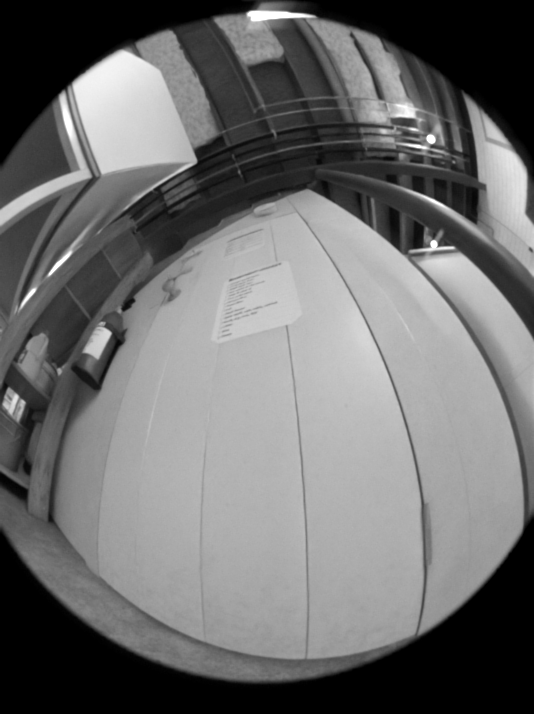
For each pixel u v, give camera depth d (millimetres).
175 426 347
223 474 265
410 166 978
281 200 1247
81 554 155
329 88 743
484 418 152
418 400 229
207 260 834
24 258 311
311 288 464
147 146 436
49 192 139
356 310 376
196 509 236
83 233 702
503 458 94
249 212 1245
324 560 147
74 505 262
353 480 205
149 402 410
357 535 156
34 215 227
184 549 192
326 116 1022
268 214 1039
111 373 564
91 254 672
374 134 929
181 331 538
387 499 170
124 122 269
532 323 84
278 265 583
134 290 1063
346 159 1359
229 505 231
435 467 162
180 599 124
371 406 256
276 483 236
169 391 410
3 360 212
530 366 129
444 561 66
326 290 442
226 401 348
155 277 1027
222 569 165
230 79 705
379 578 101
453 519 101
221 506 232
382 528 148
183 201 1489
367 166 1104
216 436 310
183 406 371
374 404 256
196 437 319
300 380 326
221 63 514
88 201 357
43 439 326
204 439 313
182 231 3966
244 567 163
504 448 101
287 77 695
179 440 325
